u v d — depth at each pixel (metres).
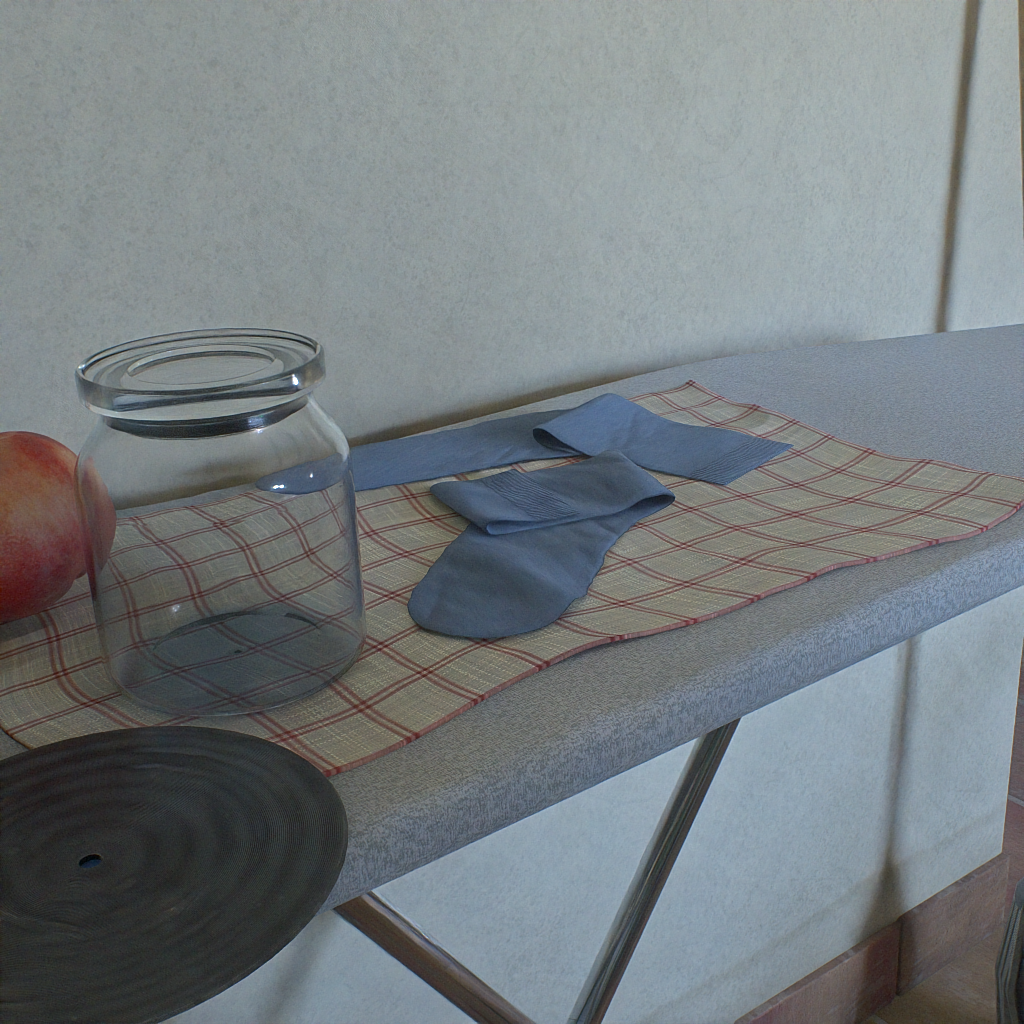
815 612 0.635
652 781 1.283
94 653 0.625
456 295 1.002
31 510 0.617
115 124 0.821
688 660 0.597
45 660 0.621
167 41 0.826
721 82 1.101
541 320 1.056
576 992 1.300
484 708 0.566
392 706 0.568
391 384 0.989
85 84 0.804
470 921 1.188
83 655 0.624
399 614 0.650
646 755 0.569
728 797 1.360
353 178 0.926
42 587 0.625
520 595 0.650
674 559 0.691
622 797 1.264
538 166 1.015
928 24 1.230
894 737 1.511
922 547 0.695
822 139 1.188
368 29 0.903
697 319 1.156
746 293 1.183
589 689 0.577
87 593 0.688
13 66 0.778
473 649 0.611
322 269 0.930
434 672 0.592
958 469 0.796
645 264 1.104
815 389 0.963
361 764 0.529
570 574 0.677
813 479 0.794
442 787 0.514
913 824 1.584
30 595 0.624
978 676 1.582
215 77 0.850
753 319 1.197
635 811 1.280
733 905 1.414
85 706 0.578
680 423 0.894
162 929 0.434
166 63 0.829
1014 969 1.452
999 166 1.348
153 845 0.475
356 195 0.931
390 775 0.521
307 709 0.569
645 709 0.565
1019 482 0.768
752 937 1.451
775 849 1.432
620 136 1.054
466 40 0.950
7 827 0.491
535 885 1.225
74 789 0.511
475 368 1.030
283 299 0.919
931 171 1.288
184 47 0.833
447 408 1.025
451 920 1.173
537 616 0.629
